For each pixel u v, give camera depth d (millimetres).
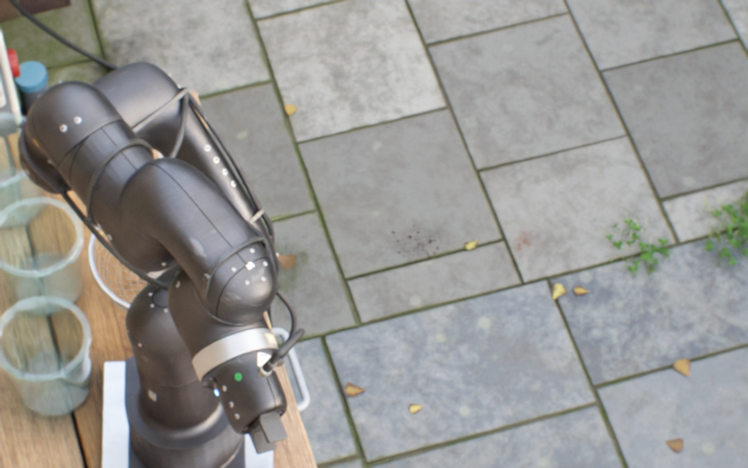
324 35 3631
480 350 3248
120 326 2247
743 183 3441
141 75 1909
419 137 3497
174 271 1939
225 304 1726
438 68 3587
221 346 1746
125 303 2172
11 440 2162
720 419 3172
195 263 1723
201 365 1758
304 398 2301
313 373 3223
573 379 3217
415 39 3625
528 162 3465
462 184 3438
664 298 3305
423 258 3352
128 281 2282
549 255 3355
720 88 3562
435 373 3223
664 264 3344
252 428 1760
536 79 3572
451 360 3237
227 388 1752
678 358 3238
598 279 3327
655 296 3307
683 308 3294
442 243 3368
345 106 3537
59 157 1793
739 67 3591
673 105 3538
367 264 3344
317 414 3180
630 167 3459
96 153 1779
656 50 3612
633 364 3232
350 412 3183
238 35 3631
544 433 3161
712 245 3342
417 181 3442
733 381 3213
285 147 3485
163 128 1915
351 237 3376
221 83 3567
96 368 2215
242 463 2124
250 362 1743
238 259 1728
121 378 2189
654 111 3530
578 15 3659
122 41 3624
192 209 1732
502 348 3250
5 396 2194
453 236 3376
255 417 1738
